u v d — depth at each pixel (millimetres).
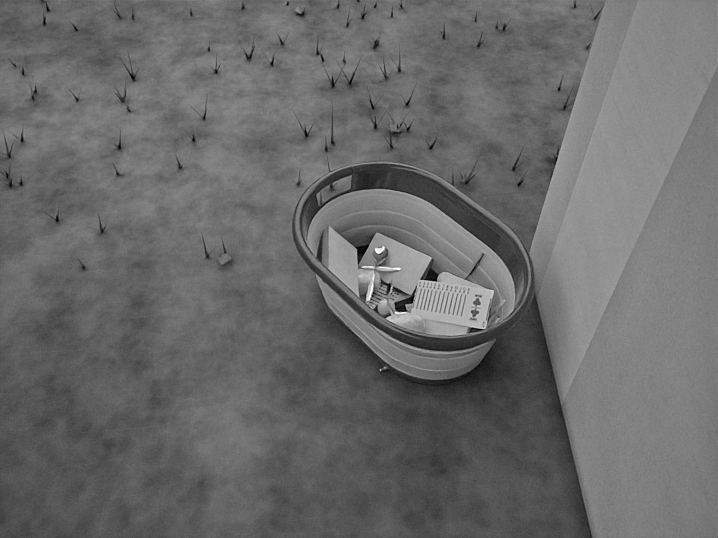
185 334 1737
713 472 975
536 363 1708
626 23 1278
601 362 1383
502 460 1540
